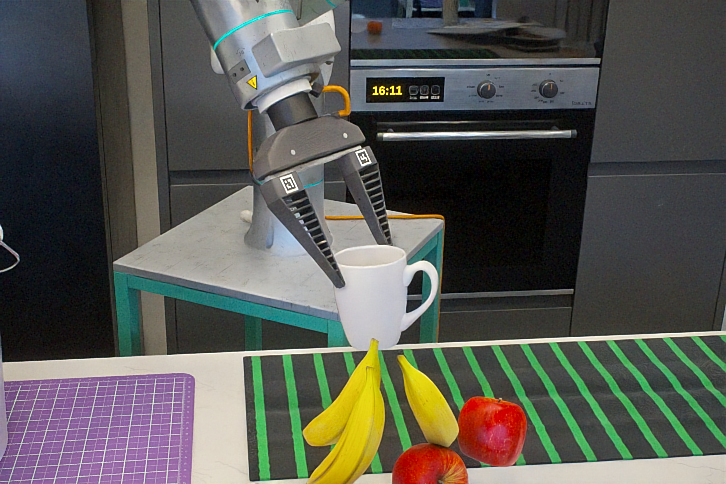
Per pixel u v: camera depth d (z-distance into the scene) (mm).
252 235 1742
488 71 2308
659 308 2616
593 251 2525
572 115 2378
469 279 2508
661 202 2498
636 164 2468
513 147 2388
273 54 1022
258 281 1612
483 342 1488
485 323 2562
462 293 2519
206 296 1613
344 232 1822
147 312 3092
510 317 2566
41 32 2006
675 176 2476
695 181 2489
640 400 1329
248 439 1226
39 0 1982
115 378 1359
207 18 1066
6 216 2140
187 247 1738
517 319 2571
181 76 2216
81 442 1216
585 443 1238
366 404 943
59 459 1182
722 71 2387
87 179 2133
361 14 2218
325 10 1160
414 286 2494
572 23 2292
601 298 2581
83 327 2262
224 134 2280
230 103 2254
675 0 2305
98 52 2158
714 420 1293
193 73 2217
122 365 1398
